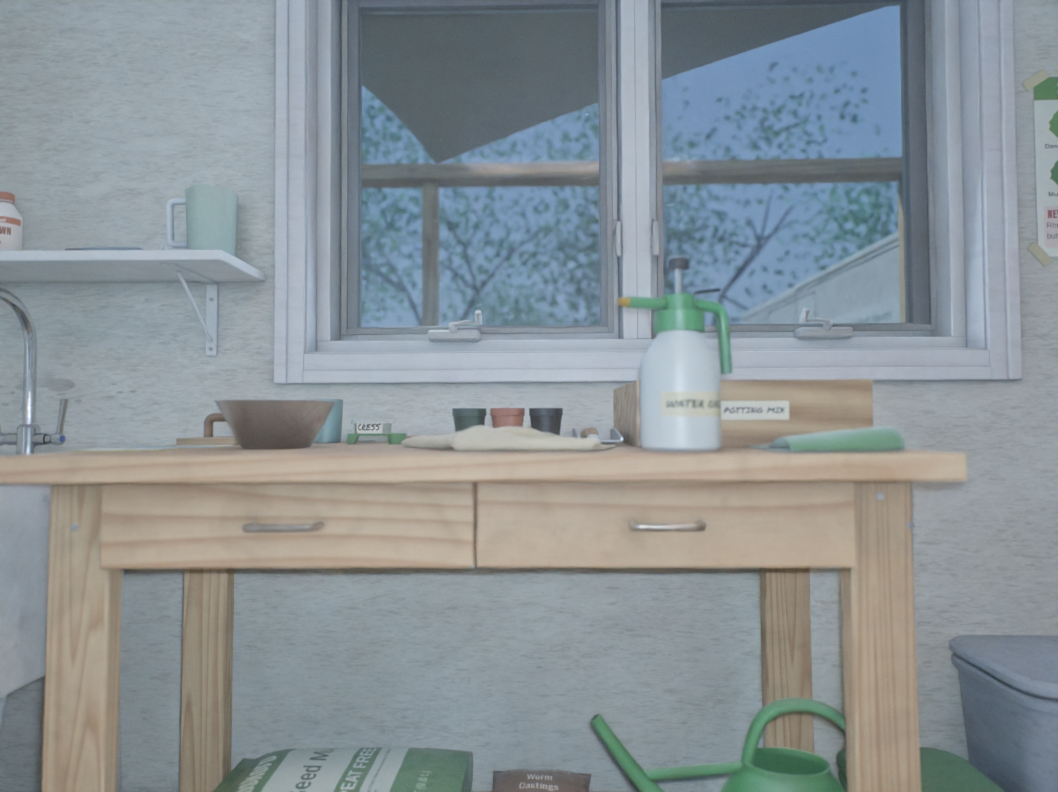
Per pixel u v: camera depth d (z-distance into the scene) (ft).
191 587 4.600
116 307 5.198
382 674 5.063
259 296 5.182
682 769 3.697
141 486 3.268
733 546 3.208
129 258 4.475
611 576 5.060
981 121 5.126
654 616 5.043
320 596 5.092
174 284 5.197
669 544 3.214
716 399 3.269
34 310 5.208
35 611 3.774
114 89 5.260
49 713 3.325
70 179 5.240
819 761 3.695
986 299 5.068
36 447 4.913
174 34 5.267
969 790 4.023
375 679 5.063
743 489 3.217
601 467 3.033
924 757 4.406
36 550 3.754
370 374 5.086
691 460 3.028
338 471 3.053
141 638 5.104
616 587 5.056
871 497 3.293
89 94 5.262
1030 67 5.142
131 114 5.251
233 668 5.084
